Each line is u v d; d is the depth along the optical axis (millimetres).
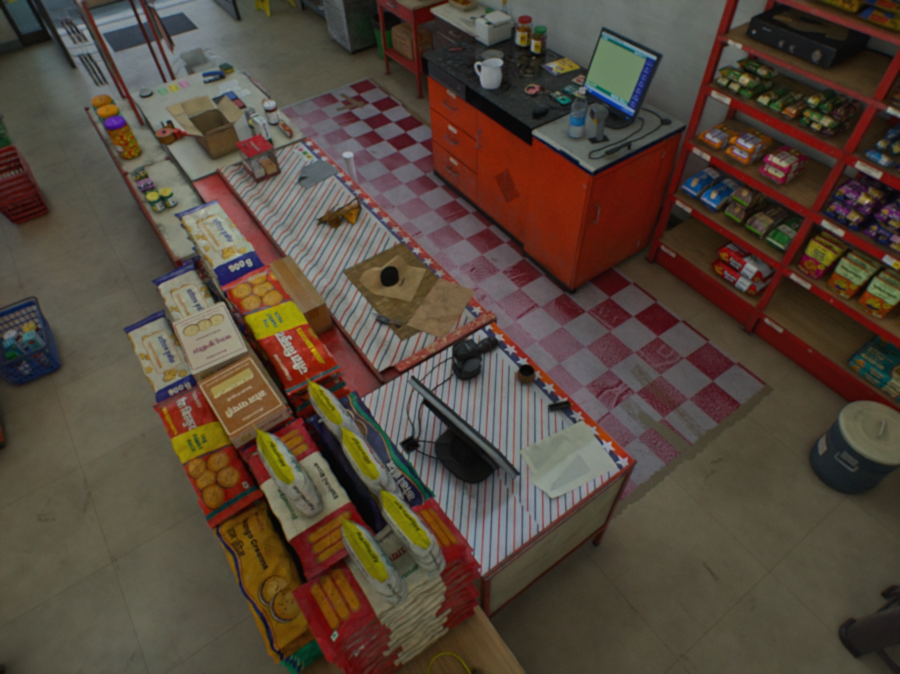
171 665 2430
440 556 1268
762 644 2418
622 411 3145
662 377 3278
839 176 2611
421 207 4295
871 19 2252
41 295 3827
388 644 1514
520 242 3964
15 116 5283
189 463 1863
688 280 3693
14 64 5935
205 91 3902
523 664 2396
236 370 1649
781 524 2733
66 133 5077
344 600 1312
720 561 2634
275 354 1778
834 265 2959
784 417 3094
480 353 2250
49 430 3170
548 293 3711
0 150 4283
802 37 2507
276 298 1913
